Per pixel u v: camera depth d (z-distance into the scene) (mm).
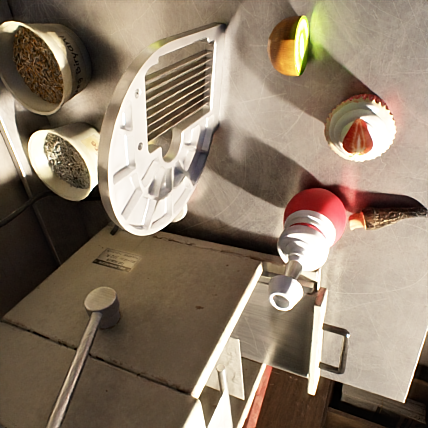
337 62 399
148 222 418
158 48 328
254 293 579
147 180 388
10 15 540
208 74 436
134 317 484
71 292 532
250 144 494
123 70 515
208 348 435
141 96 327
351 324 590
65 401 361
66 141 568
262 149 491
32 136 562
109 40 499
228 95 470
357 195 470
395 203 455
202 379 408
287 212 459
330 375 677
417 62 369
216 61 434
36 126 608
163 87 370
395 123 407
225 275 533
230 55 442
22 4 526
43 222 652
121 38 490
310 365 574
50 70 506
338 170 463
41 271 683
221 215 581
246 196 542
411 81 380
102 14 483
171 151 425
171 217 461
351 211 486
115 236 635
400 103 395
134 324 474
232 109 478
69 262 588
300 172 486
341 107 383
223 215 580
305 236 408
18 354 451
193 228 622
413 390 1695
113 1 467
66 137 540
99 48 512
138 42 483
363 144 361
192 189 491
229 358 539
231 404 614
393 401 1729
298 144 467
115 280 545
